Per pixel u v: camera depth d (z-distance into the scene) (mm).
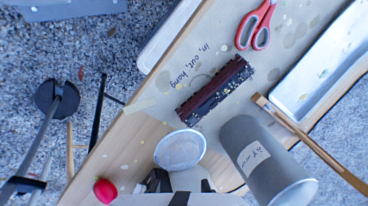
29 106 1020
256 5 368
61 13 857
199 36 367
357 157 2353
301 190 391
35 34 888
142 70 829
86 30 930
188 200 138
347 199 2875
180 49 369
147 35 1024
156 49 808
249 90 460
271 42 415
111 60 1043
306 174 340
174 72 388
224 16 362
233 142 445
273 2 366
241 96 463
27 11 820
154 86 390
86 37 944
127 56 1055
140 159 471
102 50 995
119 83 1104
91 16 915
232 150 443
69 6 853
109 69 1051
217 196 145
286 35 417
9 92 957
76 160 1274
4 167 1147
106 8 900
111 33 965
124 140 433
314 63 475
